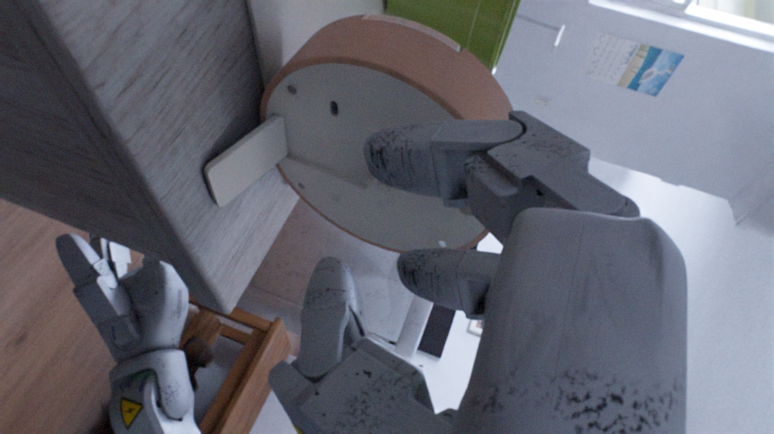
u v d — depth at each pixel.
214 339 2.162
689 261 3.591
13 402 1.391
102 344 1.677
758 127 2.670
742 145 2.788
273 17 0.270
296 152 0.310
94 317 0.422
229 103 0.263
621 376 0.083
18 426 1.442
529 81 2.951
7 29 0.164
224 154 0.265
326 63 0.240
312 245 2.462
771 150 2.750
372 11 0.424
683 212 3.985
